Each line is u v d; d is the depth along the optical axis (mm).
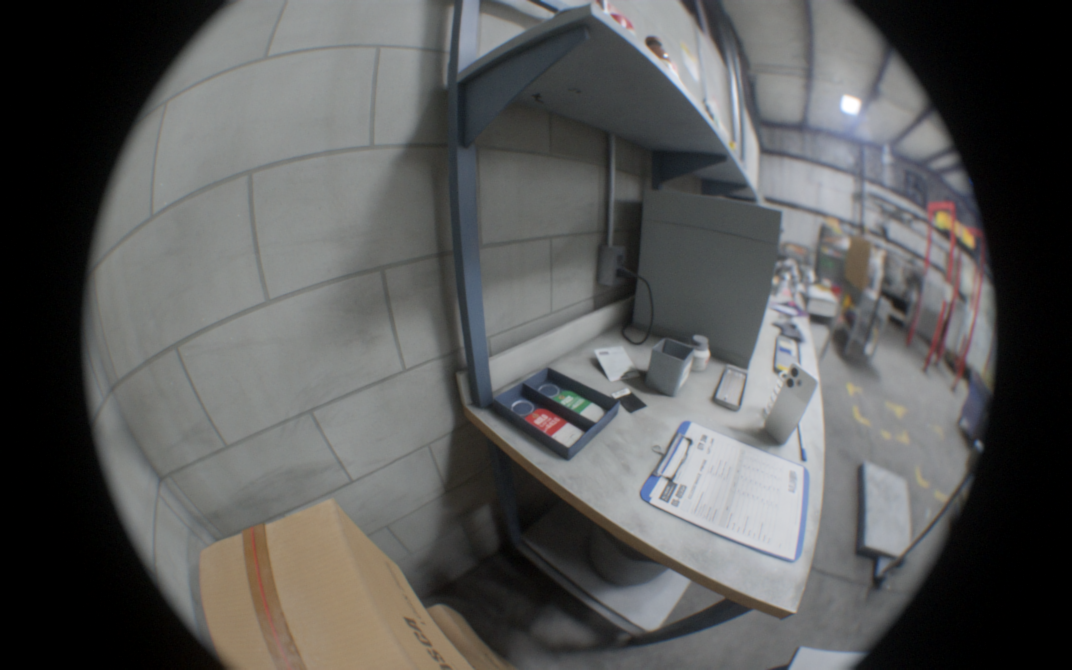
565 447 454
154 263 107
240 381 276
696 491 374
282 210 269
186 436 183
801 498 297
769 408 496
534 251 652
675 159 781
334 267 361
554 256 704
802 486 318
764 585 195
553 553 862
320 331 372
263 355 303
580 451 484
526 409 586
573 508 1048
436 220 462
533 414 567
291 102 200
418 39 277
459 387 587
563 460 466
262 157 210
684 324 810
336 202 328
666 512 353
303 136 245
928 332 2347
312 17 121
